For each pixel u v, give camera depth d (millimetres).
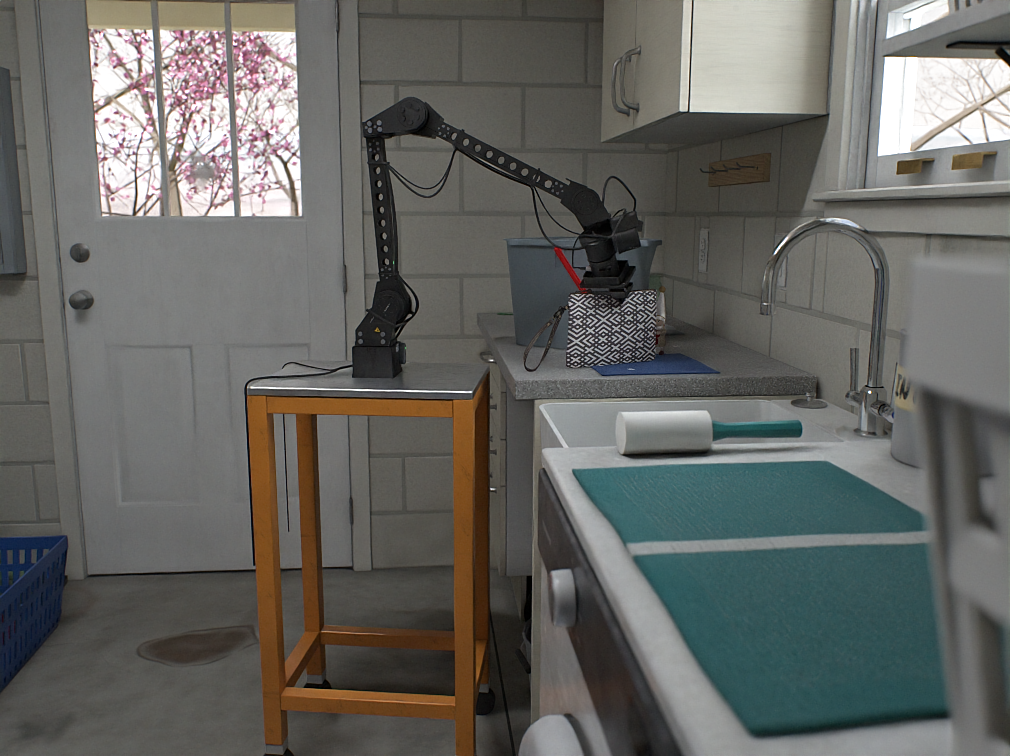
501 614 2695
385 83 2758
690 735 481
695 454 1040
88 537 2933
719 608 624
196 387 2876
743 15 1670
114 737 2054
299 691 1872
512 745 2029
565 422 1698
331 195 2805
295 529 2990
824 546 743
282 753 1881
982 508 277
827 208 1722
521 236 2880
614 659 648
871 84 1624
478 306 2907
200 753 1995
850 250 1653
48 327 2785
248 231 2803
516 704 2200
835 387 1720
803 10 1678
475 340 2927
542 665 1101
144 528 2944
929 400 272
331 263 2843
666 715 523
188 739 2048
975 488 276
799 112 1712
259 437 1757
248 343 2865
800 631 591
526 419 2532
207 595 2824
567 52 2788
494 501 2772
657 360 1942
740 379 1756
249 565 2998
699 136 2220
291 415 2923
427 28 2739
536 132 2823
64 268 2773
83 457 2884
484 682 2123
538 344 2146
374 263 2852
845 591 654
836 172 1676
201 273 2813
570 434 1702
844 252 1677
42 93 2667
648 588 667
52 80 2673
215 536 2970
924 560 712
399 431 2958
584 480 922
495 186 2843
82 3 2648
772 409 1703
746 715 489
